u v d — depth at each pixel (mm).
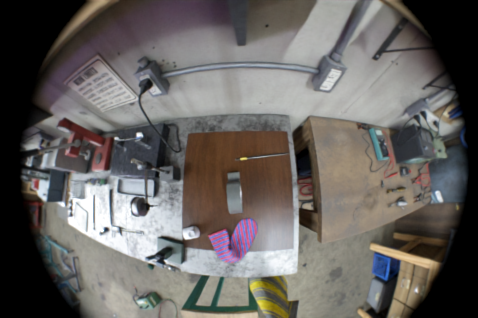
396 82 242
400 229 1021
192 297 410
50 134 388
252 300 395
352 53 218
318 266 1114
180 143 515
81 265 981
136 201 270
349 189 455
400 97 294
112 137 539
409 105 310
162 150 485
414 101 276
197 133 521
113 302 876
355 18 122
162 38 200
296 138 726
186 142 515
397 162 464
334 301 952
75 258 957
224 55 278
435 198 439
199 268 395
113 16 103
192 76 338
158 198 461
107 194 462
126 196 461
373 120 499
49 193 340
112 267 1062
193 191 465
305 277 1088
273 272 389
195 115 548
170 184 474
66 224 1156
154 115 510
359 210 431
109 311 797
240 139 510
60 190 436
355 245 1140
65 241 1057
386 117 447
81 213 421
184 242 418
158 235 424
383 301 644
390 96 312
